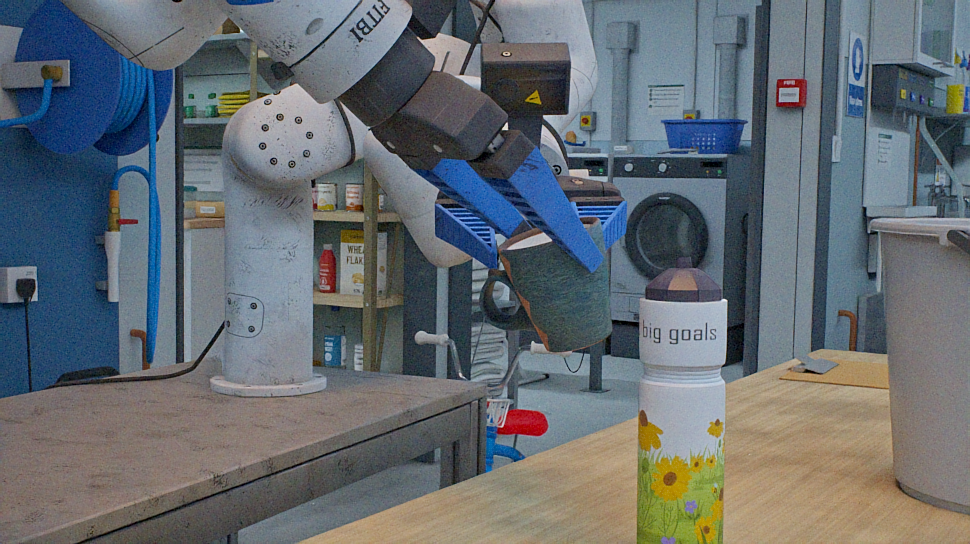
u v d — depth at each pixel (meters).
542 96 0.906
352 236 4.673
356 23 0.642
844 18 3.941
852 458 1.230
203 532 0.939
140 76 2.836
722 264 7.028
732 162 7.052
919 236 1.029
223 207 4.826
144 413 1.180
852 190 4.207
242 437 1.080
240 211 1.287
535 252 0.719
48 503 0.854
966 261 0.994
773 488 1.104
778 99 3.869
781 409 1.491
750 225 5.029
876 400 1.565
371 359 4.510
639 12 8.168
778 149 3.927
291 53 0.649
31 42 2.864
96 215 3.170
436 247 1.037
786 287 3.940
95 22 0.681
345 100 0.678
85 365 3.168
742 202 7.231
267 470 1.008
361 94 0.669
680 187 7.137
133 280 3.310
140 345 3.345
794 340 3.938
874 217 4.403
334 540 0.923
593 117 8.341
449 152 0.663
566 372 6.823
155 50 0.689
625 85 8.170
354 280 4.682
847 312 4.131
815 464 1.201
